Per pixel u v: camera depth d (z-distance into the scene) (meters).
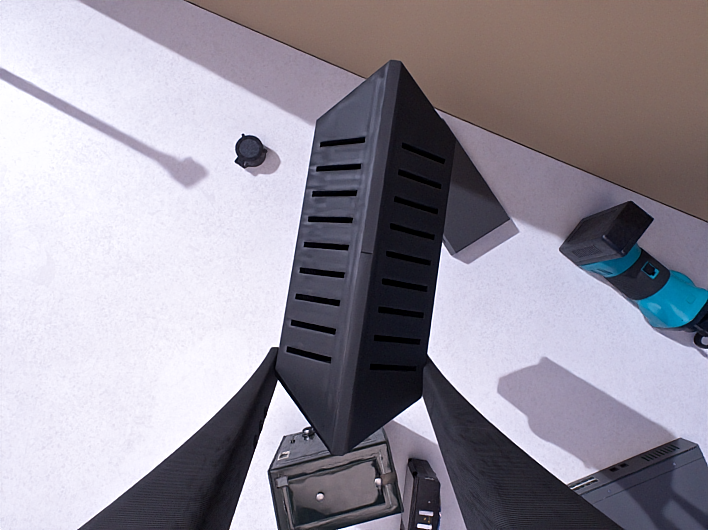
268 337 0.607
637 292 0.593
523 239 0.644
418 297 0.127
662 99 0.467
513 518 0.069
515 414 0.609
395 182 0.123
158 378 0.592
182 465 0.082
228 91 0.652
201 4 0.659
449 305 0.625
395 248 0.123
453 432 0.094
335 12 0.548
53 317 0.596
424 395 0.125
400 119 0.124
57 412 0.581
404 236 0.124
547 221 0.649
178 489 0.075
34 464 0.571
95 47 0.650
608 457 0.608
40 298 0.599
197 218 0.624
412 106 0.126
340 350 0.117
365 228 0.119
